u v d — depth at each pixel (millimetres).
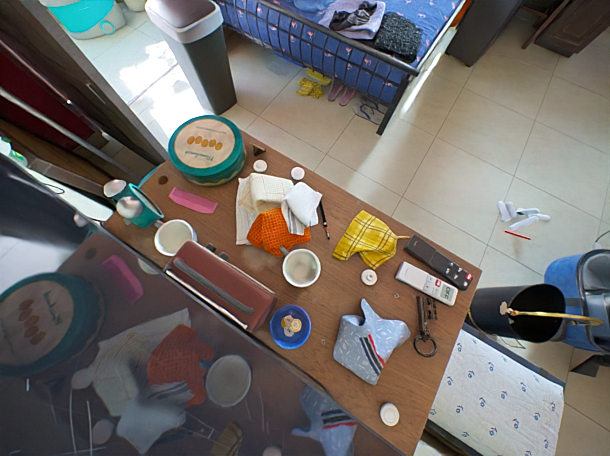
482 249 1430
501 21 1628
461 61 1971
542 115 1803
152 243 569
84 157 1510
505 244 1445
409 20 1311
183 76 1810
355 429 193
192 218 594
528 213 1444
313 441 131
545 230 1486
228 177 612
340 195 630
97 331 100
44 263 123
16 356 67
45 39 664
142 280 197
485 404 775
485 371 809
